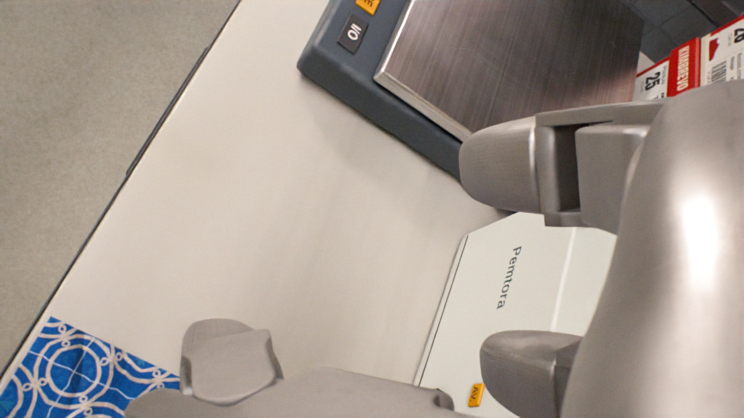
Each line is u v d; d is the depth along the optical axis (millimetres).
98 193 1317
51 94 1333
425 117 525
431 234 547
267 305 455
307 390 77
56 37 1376
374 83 509
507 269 461
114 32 1445
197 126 472
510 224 493
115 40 1440
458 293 502
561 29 624
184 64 1506
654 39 1325
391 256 519
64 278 398
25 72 1321
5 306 1172
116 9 1465
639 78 725
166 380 403
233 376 85
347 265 497
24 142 1277
